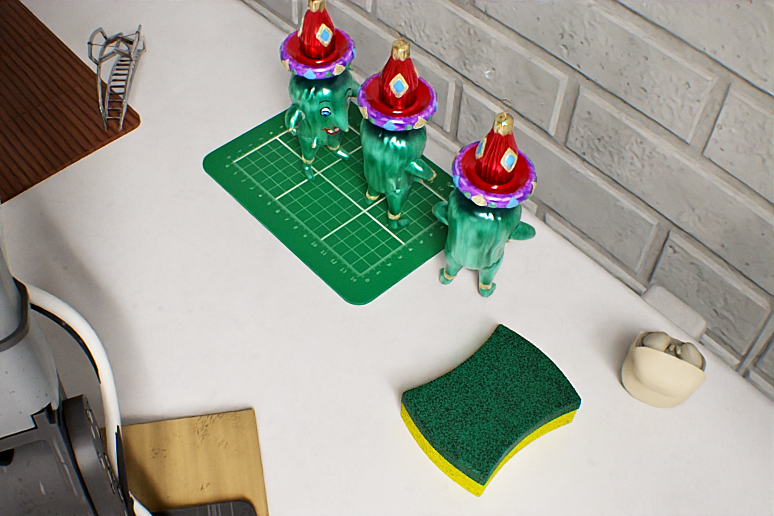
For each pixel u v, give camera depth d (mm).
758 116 550
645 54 599
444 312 569
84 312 562
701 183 620
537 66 691
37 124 672
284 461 498
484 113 776
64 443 325
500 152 474
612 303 576
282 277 585
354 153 658
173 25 763
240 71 722
